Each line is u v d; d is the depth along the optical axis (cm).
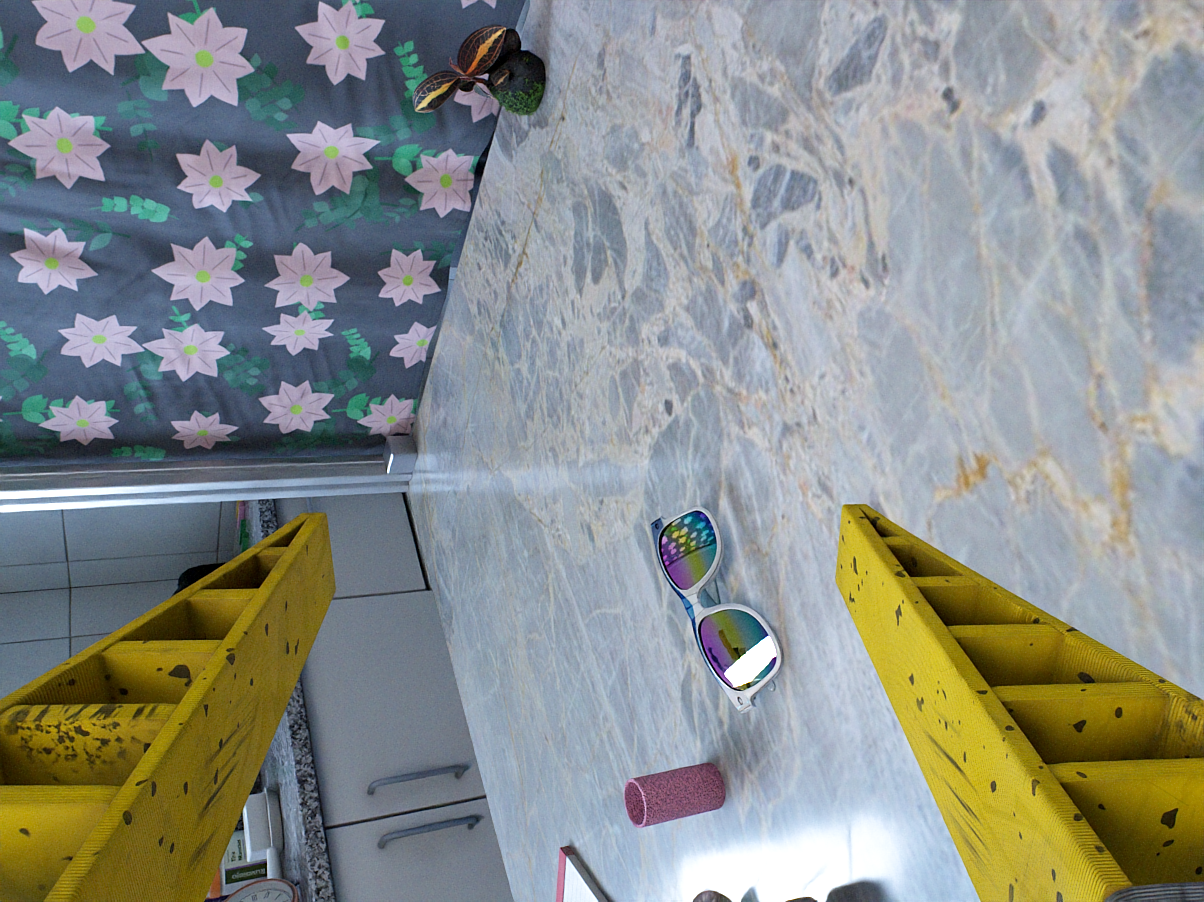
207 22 85.1
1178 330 36.5
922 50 47.7
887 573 13.3
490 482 105.7
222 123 92.9
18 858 9.0
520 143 95.3
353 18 89.4
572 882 87.0
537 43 90.8
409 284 115.2
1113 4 38.4
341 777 146.8
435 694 161.5
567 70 85.0
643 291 73.8
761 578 61.2
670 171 69.7
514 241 97.4
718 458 65.2
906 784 50.1
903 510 49.8
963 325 45.9
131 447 120.1
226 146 95.5
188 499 122.8
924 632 11.9
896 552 14.2
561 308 87.5
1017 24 42.6
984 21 44.2
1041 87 41.6
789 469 58.3
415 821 146.0
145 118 90.2
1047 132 41.4
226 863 160.8
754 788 62.5
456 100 98.2
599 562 82.0
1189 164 35.8
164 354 111.9
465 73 87.9
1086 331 40.0
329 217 104.6
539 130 90.9
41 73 82.8
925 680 11.9
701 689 67.9
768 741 60.9
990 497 44.8
